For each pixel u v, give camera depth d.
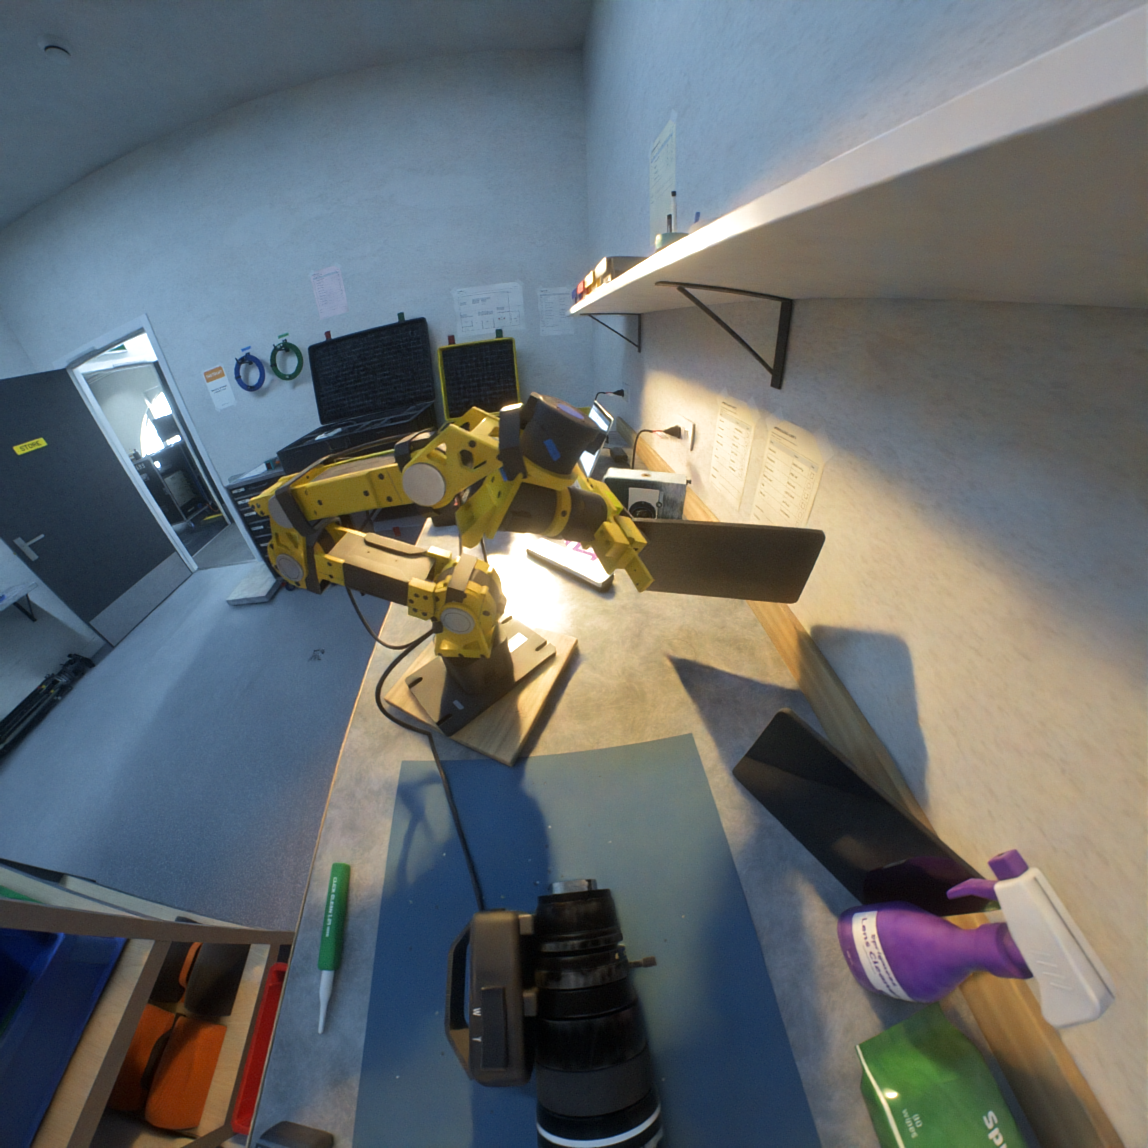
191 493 3.496
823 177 0.091
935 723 0.250
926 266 0.131
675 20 0.330
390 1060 0.156
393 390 1.816
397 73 0.842
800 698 0.457
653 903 0.274
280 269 1.328
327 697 1.479
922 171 0.057
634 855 0.317
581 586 0.692
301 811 1.026
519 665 0.511
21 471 1.042
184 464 3.291
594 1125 0.100
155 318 1.254
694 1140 0.113
